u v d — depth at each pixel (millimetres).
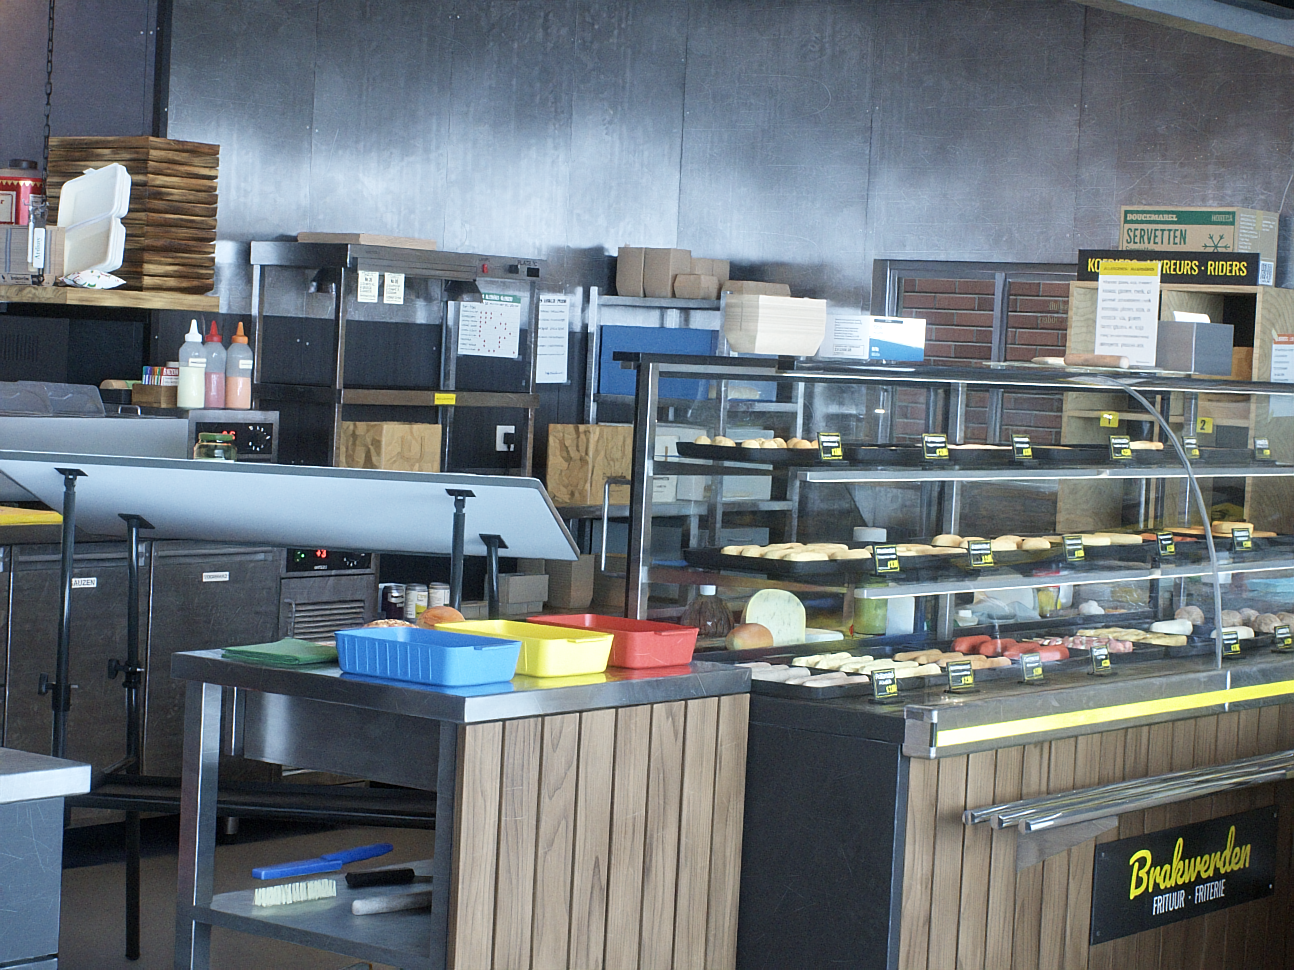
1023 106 9329
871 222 9687
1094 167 9174
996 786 4671
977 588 4774
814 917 4526
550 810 4204
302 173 8679
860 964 4475
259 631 7625
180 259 7953
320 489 5515
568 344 9743
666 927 4452
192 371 7839
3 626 6935
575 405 9795
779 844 4566
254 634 7611
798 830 4544
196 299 7990
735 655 5036
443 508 5618
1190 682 5064
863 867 4470
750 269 9991
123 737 7267
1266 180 8815
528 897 4178
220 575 7497
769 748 4576
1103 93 9152
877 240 9673
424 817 5471
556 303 9674
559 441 9069
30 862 3114
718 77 10069
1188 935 5261
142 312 8246
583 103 9717
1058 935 4870
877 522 9681
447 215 9211
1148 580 6451
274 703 4407
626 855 4358
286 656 4341
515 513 5616
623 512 9070
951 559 4993
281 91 8585
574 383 9783
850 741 4483
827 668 4888
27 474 5574
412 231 9085
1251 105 8843
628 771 4347
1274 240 8728
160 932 6547
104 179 7896
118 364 8321
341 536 6002
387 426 8238
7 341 7871
